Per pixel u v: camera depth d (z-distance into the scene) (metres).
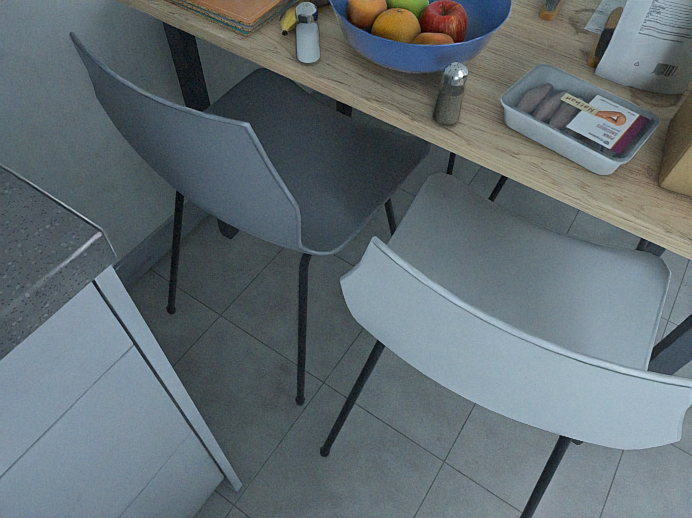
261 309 1.408
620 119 0.696
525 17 0.912
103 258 0.419
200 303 1.414
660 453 1.216
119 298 0.495
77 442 0.547
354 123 1.176
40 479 0.523
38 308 0.386
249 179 0.732
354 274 0.637
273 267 1.488
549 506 1.144
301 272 1.006
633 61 0.772
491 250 0.976
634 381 0.473
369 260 0.576
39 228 0.405
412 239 0.966
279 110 1.181
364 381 0.976
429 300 0.536
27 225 0.407
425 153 1.082
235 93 1.186
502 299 0.922
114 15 1.027
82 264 0.403
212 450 0.893
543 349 0.482
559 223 1.610
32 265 0.385
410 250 0.954
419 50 0.707
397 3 0.801
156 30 1.128
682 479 1.184
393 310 0.627
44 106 0.993
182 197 1.113
